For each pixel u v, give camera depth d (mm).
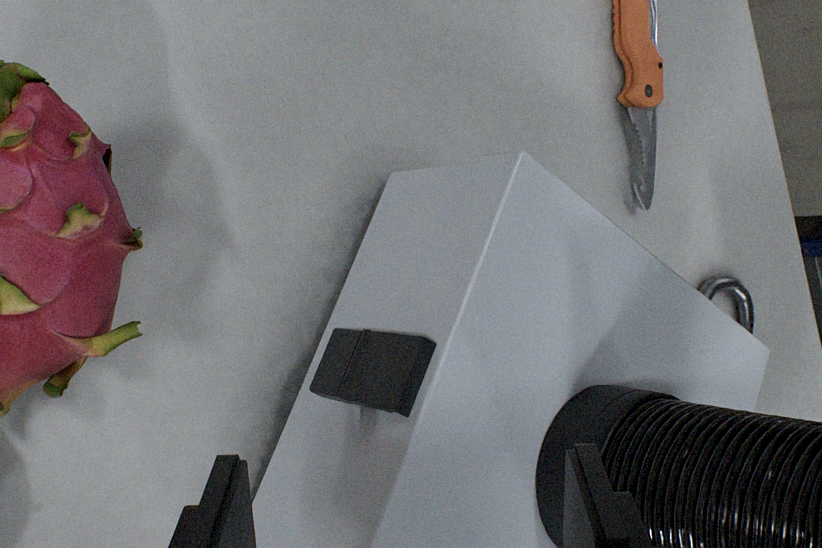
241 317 411
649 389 423
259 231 416
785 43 2053
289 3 424
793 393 692
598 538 190
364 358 374
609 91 560
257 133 415
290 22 424
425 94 473
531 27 519
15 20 351
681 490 324
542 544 382
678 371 436
